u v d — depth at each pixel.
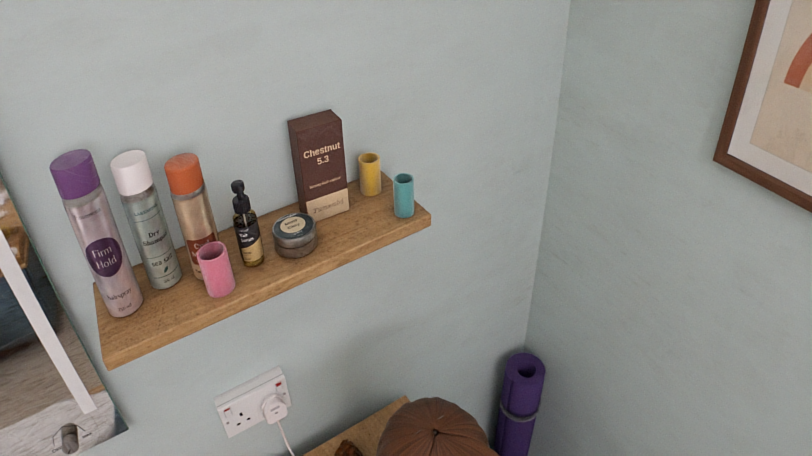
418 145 0.972
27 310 0.618
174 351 0.836
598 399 1.363
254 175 0.791
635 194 1.061
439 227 1.112
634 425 1.264
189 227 0.649
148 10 0.593
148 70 0.625
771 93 0.737
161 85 0.644
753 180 0.797
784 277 0.817
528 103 1.110
